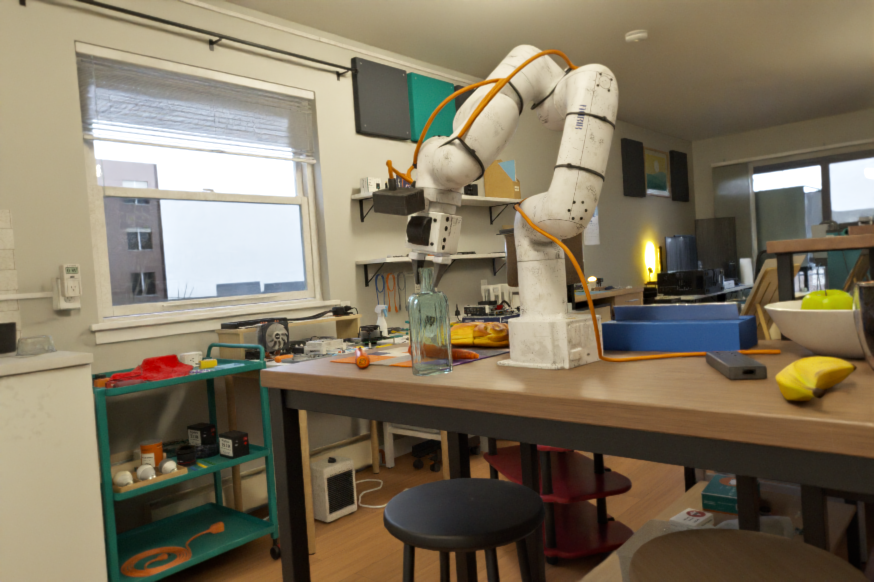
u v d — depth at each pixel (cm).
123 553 240.6
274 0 310.2
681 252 679.7
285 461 123.0
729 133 741.8
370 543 262.4
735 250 713.8
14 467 182.9
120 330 264.6
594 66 98.6
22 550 183.8
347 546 261.0
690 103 580.6
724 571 90.4
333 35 357.4
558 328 101.5
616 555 184.8
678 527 197.2
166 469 228.9
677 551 97.3
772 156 712.2
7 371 180.6
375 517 290.1
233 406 288.0
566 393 82.1
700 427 69.9
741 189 735.4
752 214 731.4
